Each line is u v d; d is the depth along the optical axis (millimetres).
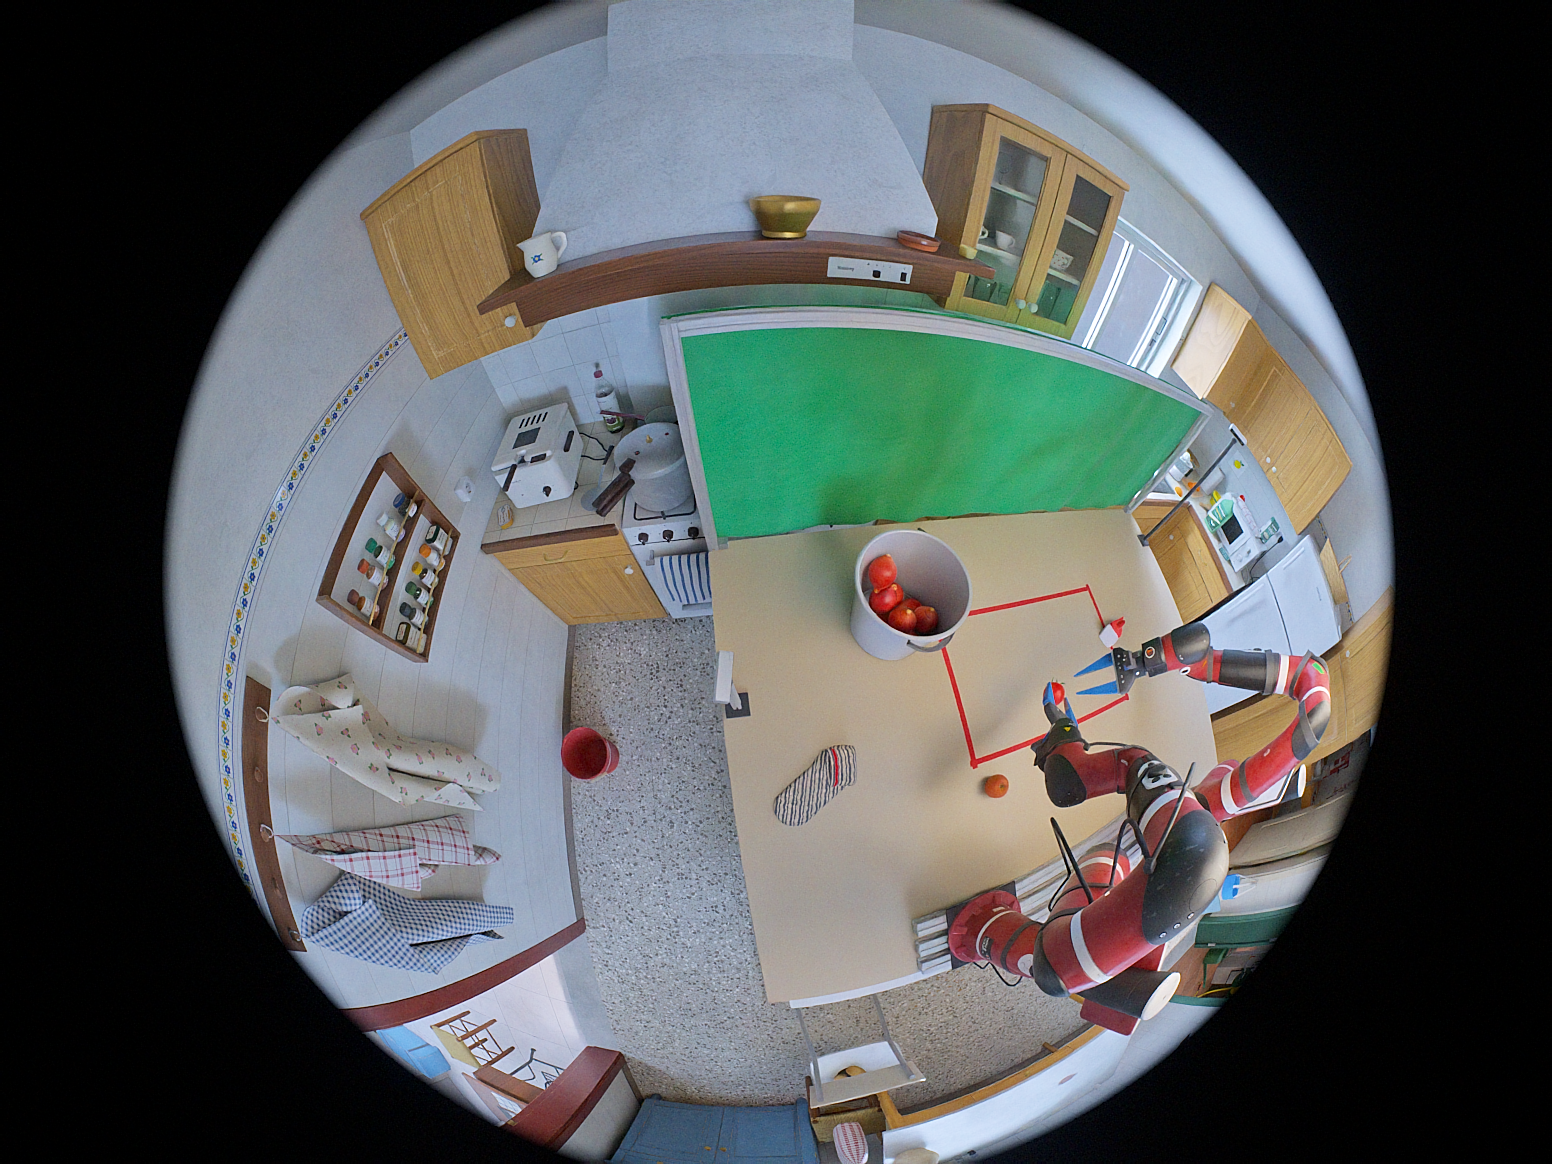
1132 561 1151
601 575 1482
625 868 1369
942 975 1055
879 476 998
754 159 470
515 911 795
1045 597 1068
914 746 863
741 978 1102
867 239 595
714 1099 552
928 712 905
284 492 288
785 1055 813
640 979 1050
